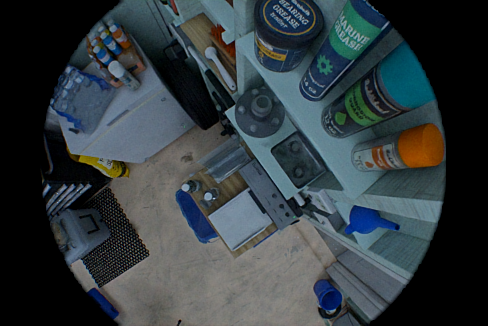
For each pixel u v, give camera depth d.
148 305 1.729
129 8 0.951
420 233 0.321
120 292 1.735
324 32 0.266
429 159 0.161
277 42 0.233
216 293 1.752
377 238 0.427
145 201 1.824
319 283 1.712
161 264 1.771
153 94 1.009
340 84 0.312
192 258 1.781
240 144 0.984
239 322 1.726
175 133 1.658
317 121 0.306
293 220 0.887
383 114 0.184
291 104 0.308
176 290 1.750
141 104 1.018
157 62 1.549
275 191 0.898
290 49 0.246
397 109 0.165
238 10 0.279
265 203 0.893
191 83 1.263
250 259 1.785
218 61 0.577
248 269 1.777
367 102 0.188
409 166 0.194
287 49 0.246
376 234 0.427
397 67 0.136
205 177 0.974
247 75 0.476
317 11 0.233
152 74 0.969
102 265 1.747
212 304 1.741
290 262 1.785
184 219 1.813
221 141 1.881
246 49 0.316
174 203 1.825
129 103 0.954
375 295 1.127
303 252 1.795
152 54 1.435
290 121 0.598
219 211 0.931
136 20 1.072
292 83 0.311
